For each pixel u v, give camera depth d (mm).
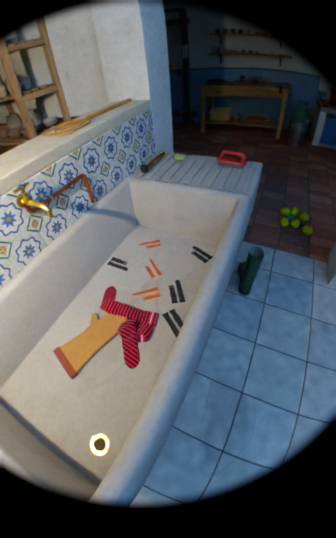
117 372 775
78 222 944
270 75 3208
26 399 734
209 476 835
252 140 3403
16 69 1561
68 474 501
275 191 2307
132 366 776
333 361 1086
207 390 1112
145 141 1300
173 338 839
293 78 3053
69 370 775
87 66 1316
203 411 1044
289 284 1489
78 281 1023
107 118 994
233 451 896
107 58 1156
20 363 830
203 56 3496
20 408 713
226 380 1132
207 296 608
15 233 742
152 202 1182
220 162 1188
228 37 3094
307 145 3102
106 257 1172
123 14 943
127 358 798
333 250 1493
